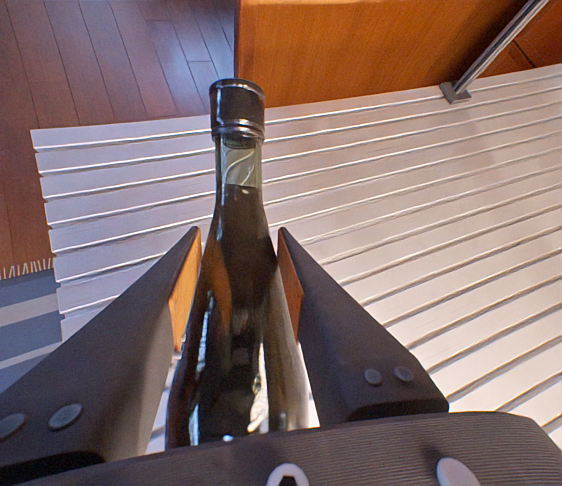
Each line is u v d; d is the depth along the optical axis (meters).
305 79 0.973
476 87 0.736
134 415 0.065
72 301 0.367
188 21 1.650
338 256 0.487
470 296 0.501
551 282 0.559
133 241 0.409
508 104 0.736
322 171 0.543
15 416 0.055
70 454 0.051
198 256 0.149
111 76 1.398
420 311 0.478
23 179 1.134
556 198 0.643
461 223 0.560
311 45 0.864
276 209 0.480
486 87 0.744
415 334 0.452
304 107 0.583
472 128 0.674
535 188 0.642
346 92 1.112
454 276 0.510
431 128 0.645
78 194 0.422
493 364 0.463
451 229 0.549
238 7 0.702
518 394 0.454
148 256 0.406
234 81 0.149
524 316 0.510
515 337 0.490
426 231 0.534
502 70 1.085
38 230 1.078
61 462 0.052
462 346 0.463
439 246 0.542
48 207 0.402
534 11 0.548
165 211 0.436
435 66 1.343
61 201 0.409
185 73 1.510
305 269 0.116
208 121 0.516
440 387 0.430
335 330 0.082
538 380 0.470
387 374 0.069
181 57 1.543
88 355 0.068
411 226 0.530
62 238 0.391
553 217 0.619
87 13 1.501
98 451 0.053
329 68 0.970
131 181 0.442
